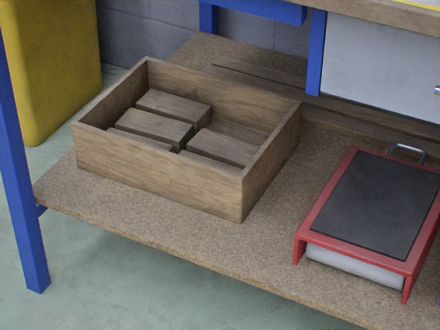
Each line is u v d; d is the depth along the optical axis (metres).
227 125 1.845
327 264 1.496
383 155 1.622
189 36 2.318
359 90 1.117
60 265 1.856
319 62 1.121
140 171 1.651
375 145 1.811
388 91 1.096
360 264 1.450
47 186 1.691
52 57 2.130
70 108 2.286
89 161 1.709
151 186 1.662
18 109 2.120
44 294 1.787
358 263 1.451
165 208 1.642
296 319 1.738
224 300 1.778
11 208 1.639
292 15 1.067
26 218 1.643
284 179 1.716
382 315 1.428
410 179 1.555
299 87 1.955
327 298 1.458
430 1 0.958
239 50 2.125
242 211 1.587
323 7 0.998
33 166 2.134
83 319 1.733
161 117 1.790
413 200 1.508
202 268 1.853
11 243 1.910
